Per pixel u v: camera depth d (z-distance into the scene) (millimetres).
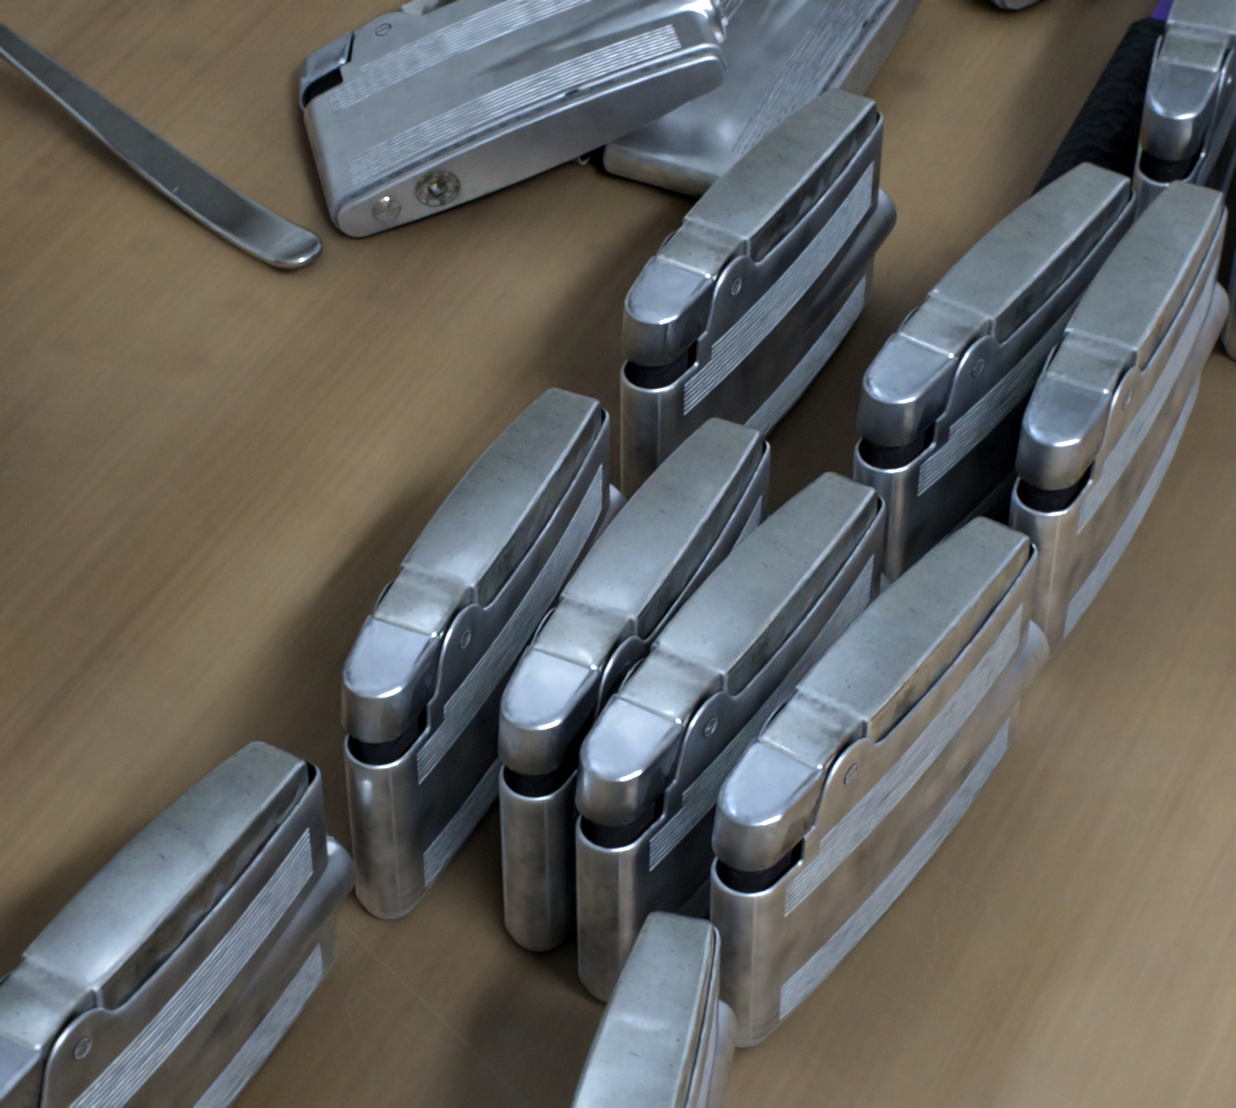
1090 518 440
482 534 409
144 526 474
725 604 399
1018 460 429
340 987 412
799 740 383
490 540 408
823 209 470
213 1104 391
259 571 467
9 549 471
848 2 546
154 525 474
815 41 539
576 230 524
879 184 532
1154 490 471
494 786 429
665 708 387
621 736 385
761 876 384
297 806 385
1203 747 441
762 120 527
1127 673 451
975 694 413
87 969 358
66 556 470
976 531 411
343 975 413
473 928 419
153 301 512
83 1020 356
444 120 519
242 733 444
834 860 394
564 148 518
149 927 363
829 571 410
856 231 488
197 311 510
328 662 454
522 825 398
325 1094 400
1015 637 420
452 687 404
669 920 366
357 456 485
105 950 360
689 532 409
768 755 382
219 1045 385
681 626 396
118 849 429
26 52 541
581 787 385
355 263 518
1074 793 435
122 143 532
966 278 445
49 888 424
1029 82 552
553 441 423
